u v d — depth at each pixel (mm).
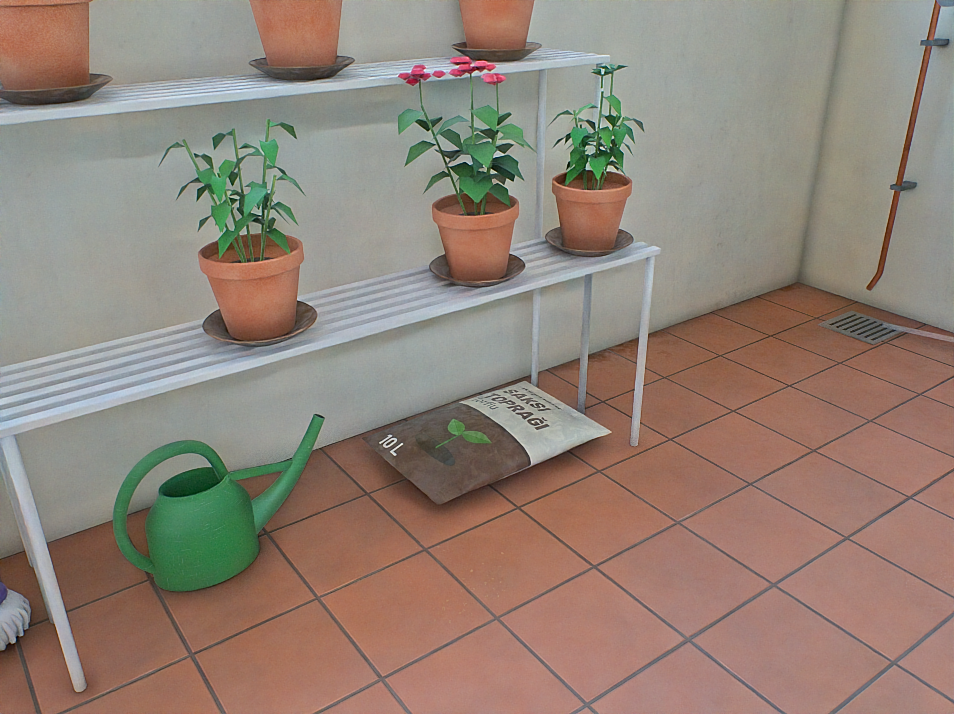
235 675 1166
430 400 1835
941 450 1675
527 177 1774
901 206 2215
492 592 1313
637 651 1200
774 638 1220
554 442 1617
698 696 1126
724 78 2025
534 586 1325
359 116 1497
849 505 1511
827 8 2161
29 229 1248
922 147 2131
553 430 1642
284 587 1328
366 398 1730
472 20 1402
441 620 1259
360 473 1619
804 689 1135
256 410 1586
